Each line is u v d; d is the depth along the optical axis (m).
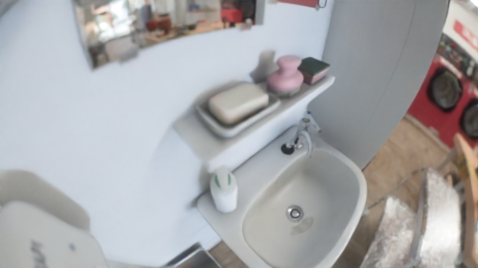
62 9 0.064
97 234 0.230
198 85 0.248
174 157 0.296
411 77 0.303
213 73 0.255
